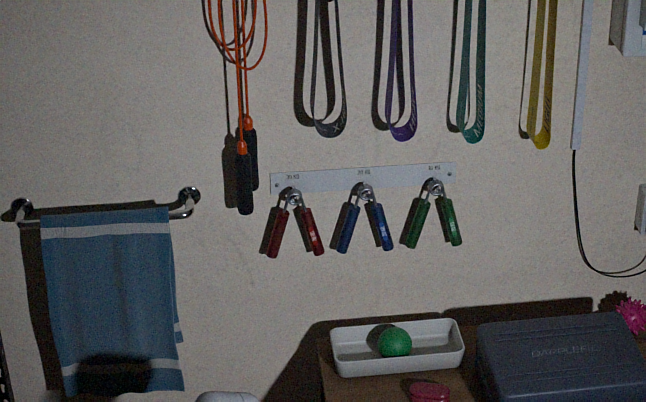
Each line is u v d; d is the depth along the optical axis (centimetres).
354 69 212.6
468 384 223.9
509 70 215.6
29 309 231.3
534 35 212.6
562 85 218.2
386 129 219.3
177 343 232.9
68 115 211.4
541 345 217.4
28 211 219.7
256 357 242.5
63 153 215.1
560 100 219.7
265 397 248.0
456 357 225.8
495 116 220.1
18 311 231.3
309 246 230.4
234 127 216.0
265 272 232.4
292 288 234.9
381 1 206.5
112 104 211.2
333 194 225.1
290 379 246.3
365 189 220.7
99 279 220.5
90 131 213.4
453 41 211.7
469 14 202.0
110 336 226.9
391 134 219.9
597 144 225.3
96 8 201.8
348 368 224.1
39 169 216.2
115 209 222.0
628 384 208.4
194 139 216.4
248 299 235.2
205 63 209.1
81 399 243.7
